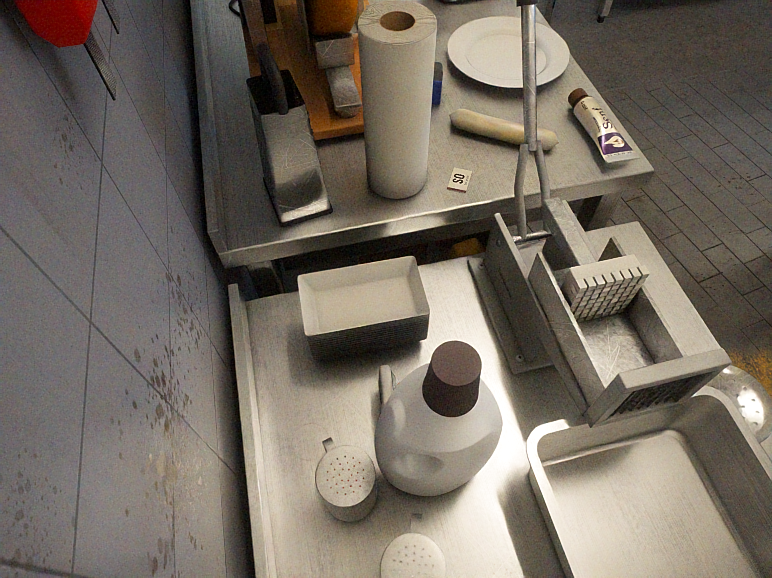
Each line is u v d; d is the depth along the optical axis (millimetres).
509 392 763
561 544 564
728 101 2345
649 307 630
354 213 817
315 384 772
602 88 2401
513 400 756
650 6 2765
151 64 679
